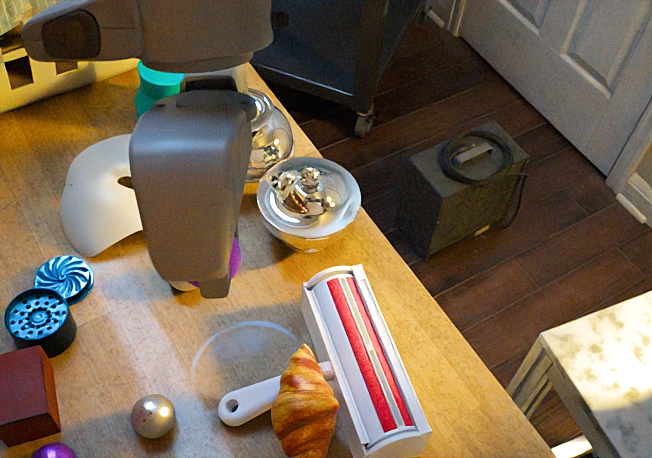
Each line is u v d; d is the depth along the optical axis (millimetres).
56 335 749
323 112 2442
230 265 464
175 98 440
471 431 761
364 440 687
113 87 1017
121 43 374
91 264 845
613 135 2256
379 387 707
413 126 2436
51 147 944
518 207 2131
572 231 2224
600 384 950
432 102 2512
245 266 860
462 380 795
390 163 2330
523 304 2054
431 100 2517
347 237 896
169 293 830
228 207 358
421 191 1957
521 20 2408
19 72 996
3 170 916
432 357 808
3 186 901
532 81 2477
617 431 913
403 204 2078
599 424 919
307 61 2294
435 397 780
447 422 765
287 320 821
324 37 2369
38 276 817
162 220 355
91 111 987
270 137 860
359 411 706
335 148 2350
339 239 894
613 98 2197
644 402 940
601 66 2191
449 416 769
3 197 891
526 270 2124
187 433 736
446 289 2064
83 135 961
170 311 817
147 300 823
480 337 1981
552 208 2272
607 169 2336
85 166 881
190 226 356
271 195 838
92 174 870
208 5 363
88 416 739
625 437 909
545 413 1865
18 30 911
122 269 844
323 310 767
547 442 1819
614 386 950
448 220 2004
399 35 2394
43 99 993
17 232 863
